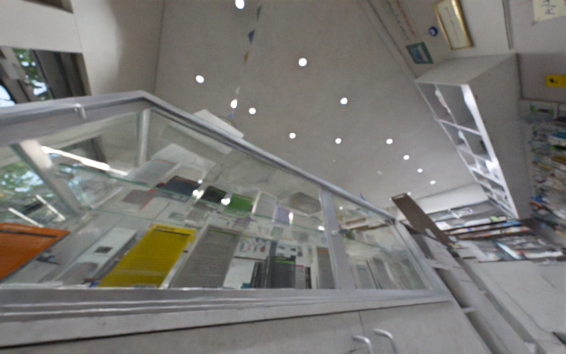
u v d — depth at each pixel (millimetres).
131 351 142
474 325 770
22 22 1119
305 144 3701
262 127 3325
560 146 1422
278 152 3951
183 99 2853
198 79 2542
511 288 1605
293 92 2699
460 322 562
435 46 1619
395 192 5489
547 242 3266
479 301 862
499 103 1428
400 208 2095
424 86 1882
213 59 2326
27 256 212
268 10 1893
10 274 201
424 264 765
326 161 4195
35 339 119
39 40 1243
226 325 191
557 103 1188
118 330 143
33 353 117
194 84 2629
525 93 1325
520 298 1538
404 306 429
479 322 765
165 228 316
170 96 2812
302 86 2613
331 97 2755
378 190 5403
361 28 2005
